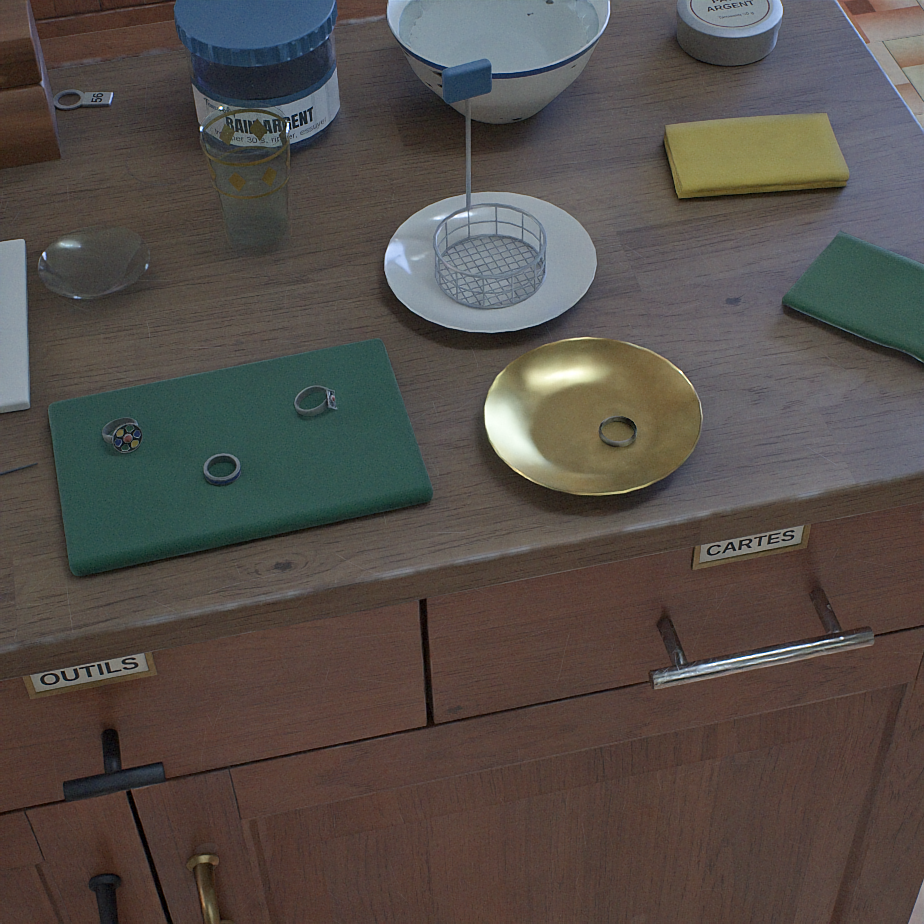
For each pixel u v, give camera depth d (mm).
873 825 1281
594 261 1059
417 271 1067
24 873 1086
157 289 1073
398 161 1154
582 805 1166
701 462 963
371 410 980
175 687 969
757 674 1094
